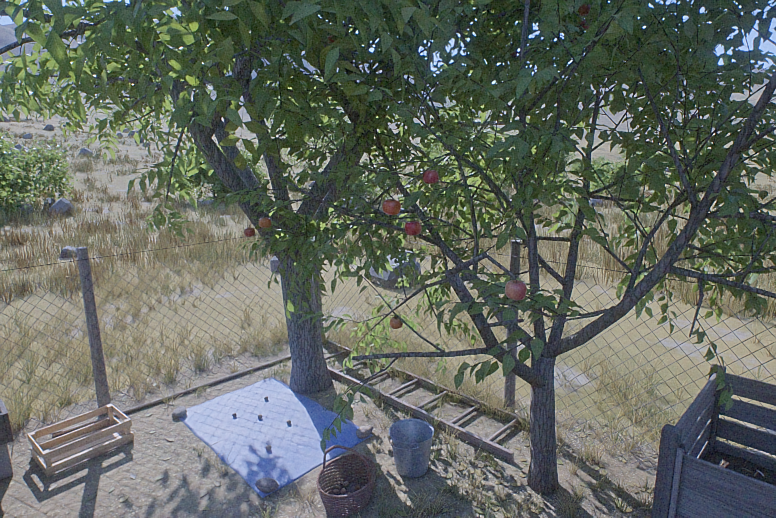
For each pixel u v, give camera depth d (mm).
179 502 2666
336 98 2967
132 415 3591
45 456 2872
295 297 3716
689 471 1866
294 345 3802
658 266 2017
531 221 2437
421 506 2568
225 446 3178
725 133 1965
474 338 3170
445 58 3692
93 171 23265
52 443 3187
